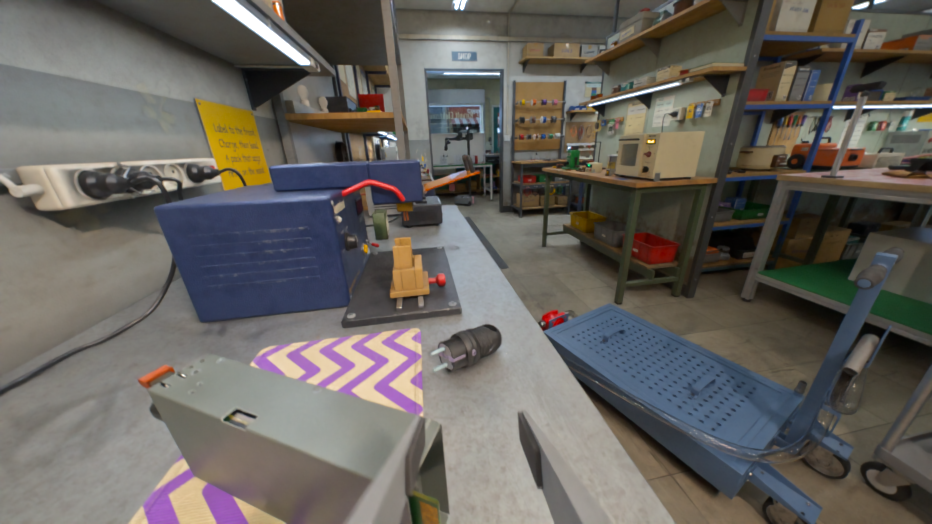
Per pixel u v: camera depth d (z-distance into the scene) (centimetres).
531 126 457.1
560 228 394.3
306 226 40.8
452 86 783.0
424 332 39.2
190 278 40.4
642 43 221.6
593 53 416.1
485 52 413.6
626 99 252.6
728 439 92.7
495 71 424.6
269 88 92.3
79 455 24.4
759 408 103.0
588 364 125.4
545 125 460.3
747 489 95.2
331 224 41.3
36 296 37.7
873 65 239.8
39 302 38.0
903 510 88.5
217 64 77.8
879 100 241.7
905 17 235.7
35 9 40.3
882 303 153.4
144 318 42.8
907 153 261.4
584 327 151.4
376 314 41.6
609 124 273.3
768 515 85.9
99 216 46.0
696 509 90.5
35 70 39.7
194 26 58.9
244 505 20.3
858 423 115.6
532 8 390.9
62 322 40.2
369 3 108.8
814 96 227.4
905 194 133.2
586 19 421.7
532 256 299.2
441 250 66.6
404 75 405.9
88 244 44.1
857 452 105.1
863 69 244.6
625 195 264.7
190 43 67.8
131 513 20.3
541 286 235.6
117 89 50.6
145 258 52.9
